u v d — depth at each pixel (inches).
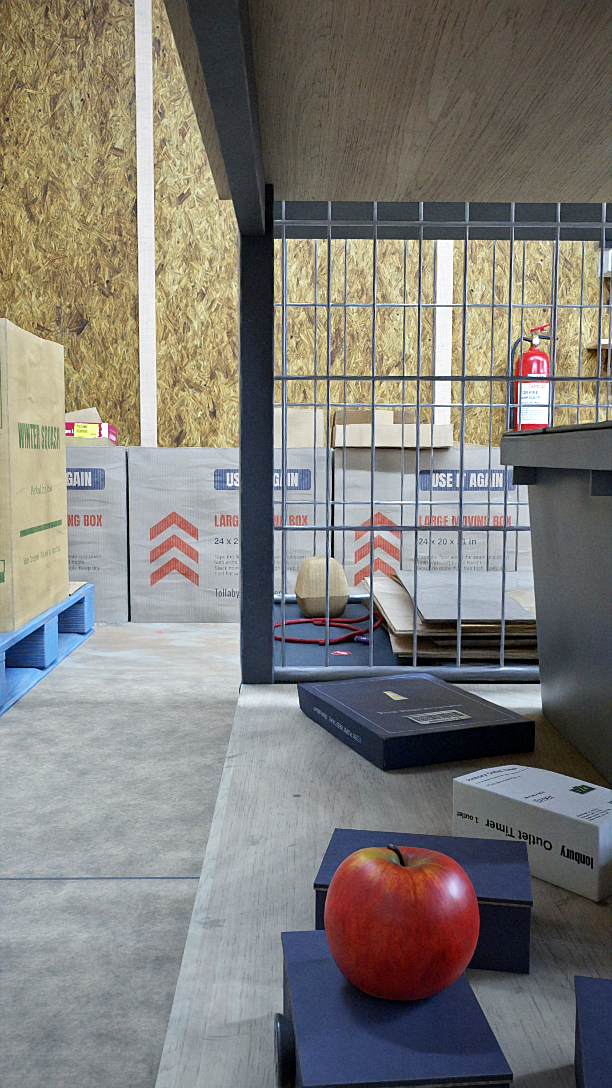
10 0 151.02
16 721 74.60
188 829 53.23
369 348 157.21
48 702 80.33
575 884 24.53
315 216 68.48
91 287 155.48
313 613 72.42
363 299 156.43
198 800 57.69
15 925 42.36
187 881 46.76
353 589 118.35
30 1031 34.61
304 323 156.64
